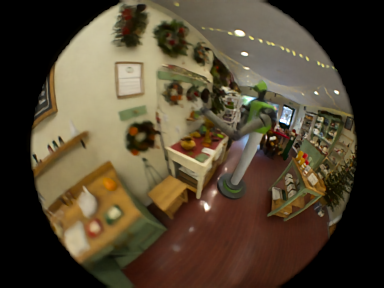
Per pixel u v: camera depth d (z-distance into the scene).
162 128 0.873
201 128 1.031
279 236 0.427
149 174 0.907
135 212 0.288
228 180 1.293
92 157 0.350
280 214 0.642
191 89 0.915
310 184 0.321
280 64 0.667
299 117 2.419
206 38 0.688
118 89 0.371
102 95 0.297
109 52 0.162
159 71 0.545
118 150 0.536
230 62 1.488
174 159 1.013
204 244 0.614
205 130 1.014
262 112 0.546
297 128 2.638
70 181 0.176
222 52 1.080
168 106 0.828
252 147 0.831
